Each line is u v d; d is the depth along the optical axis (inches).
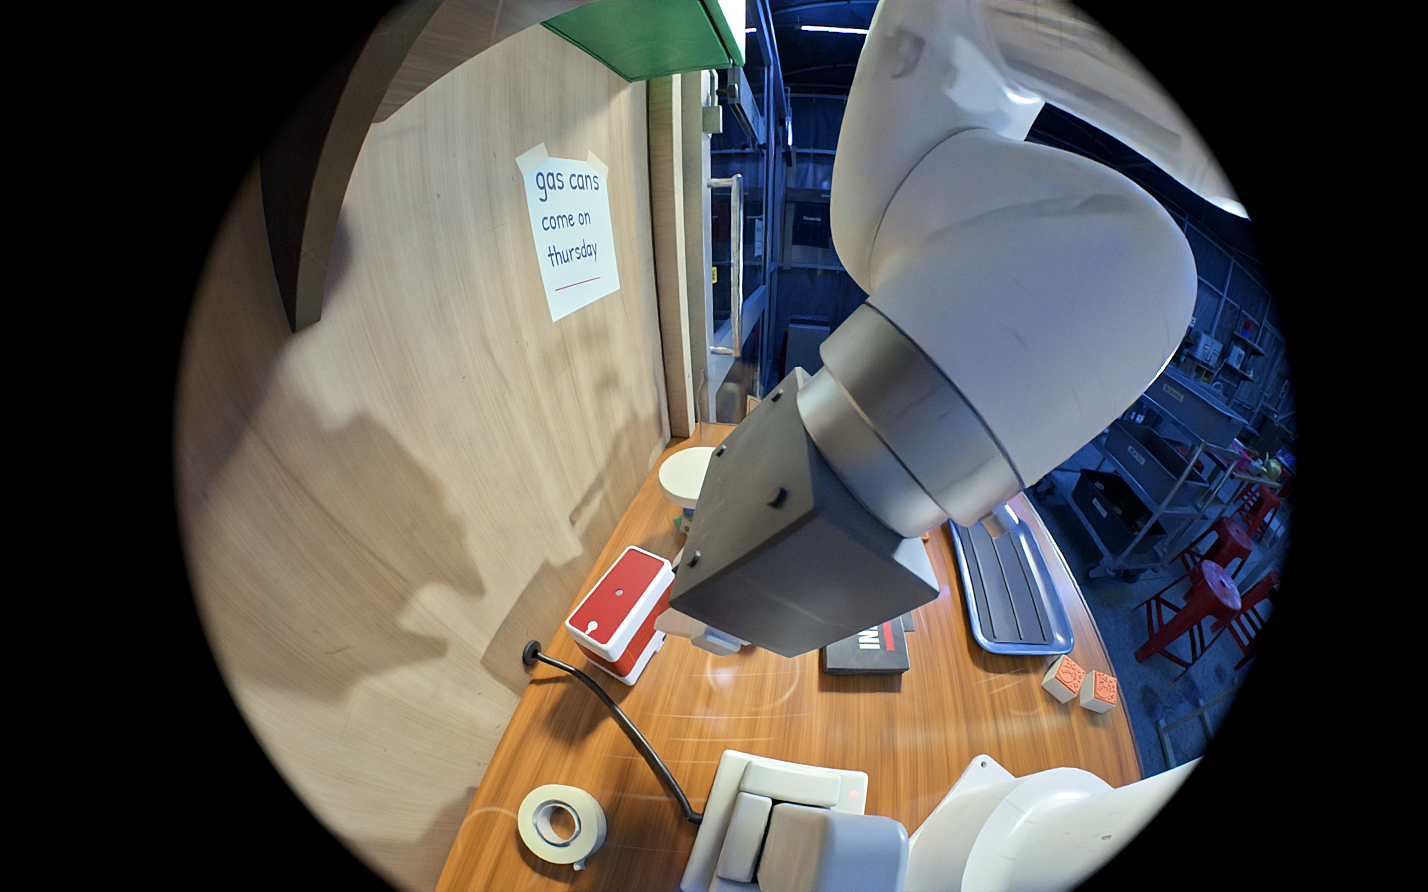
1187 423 24.74
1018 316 2.07
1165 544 42.46
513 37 3.54
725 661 9.41
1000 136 2.10
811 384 3.97
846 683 8.64
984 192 2.14
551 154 6.62
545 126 5.99
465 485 6.33
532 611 8.70
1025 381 2.15
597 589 8.47
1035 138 59.90
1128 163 45.24
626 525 14.25
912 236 2.85
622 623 7.65
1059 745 5.37
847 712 7.89
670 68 7.70
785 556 3.07
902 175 2.68
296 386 2.55
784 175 90.35
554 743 6.84
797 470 3.37
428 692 4.70
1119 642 31.36
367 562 3.89
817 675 8.93
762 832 4.23
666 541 13.55
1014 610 9.63
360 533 3.80
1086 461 75.24
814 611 3.62
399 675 4.10
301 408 2.68
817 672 9.01
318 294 2.29
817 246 98.03
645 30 5.21
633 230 12.01
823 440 3.46
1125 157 44.82
